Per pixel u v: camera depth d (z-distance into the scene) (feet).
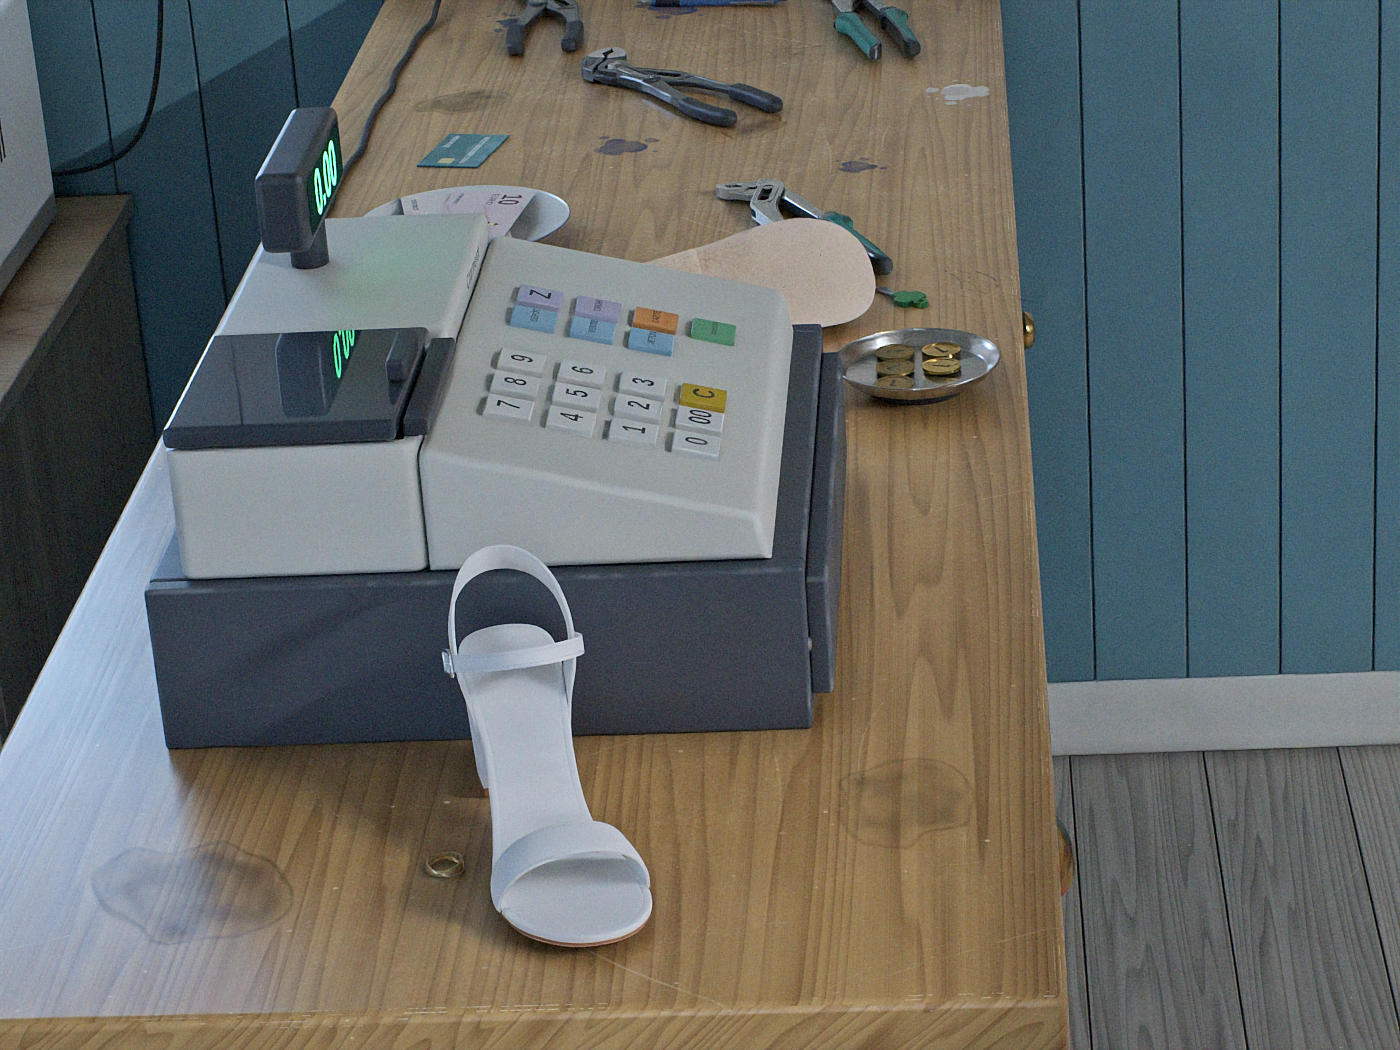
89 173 12.112
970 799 6.232
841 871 6.029
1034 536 7.250
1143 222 11.964
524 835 5.912
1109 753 12.785
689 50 10.627
